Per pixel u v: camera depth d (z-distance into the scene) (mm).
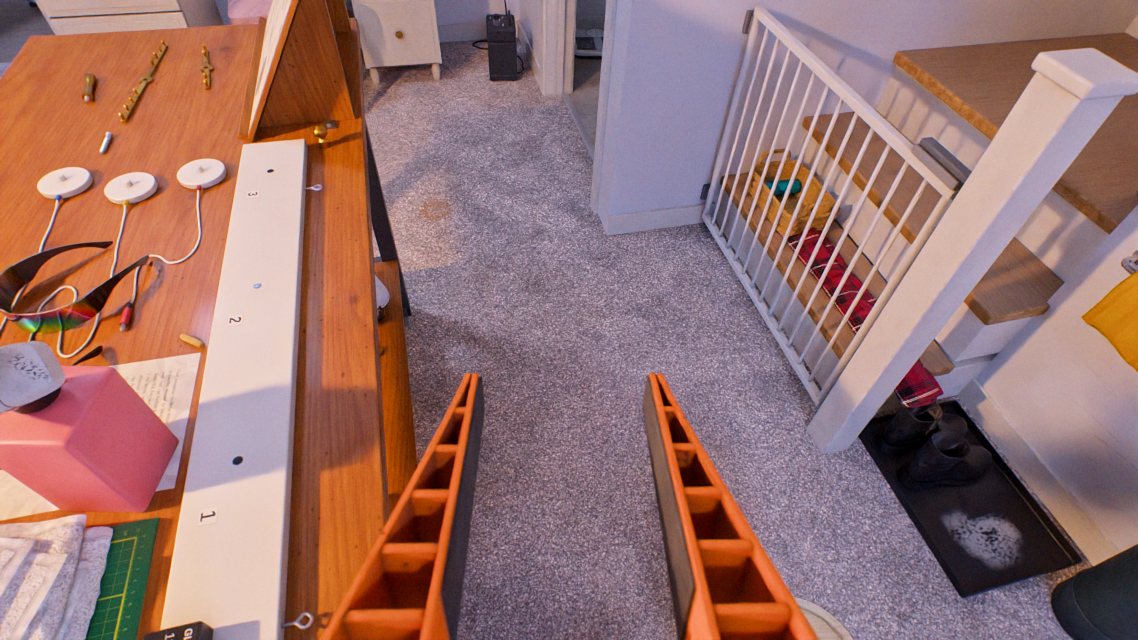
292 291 723
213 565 512
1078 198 1428
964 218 1053
